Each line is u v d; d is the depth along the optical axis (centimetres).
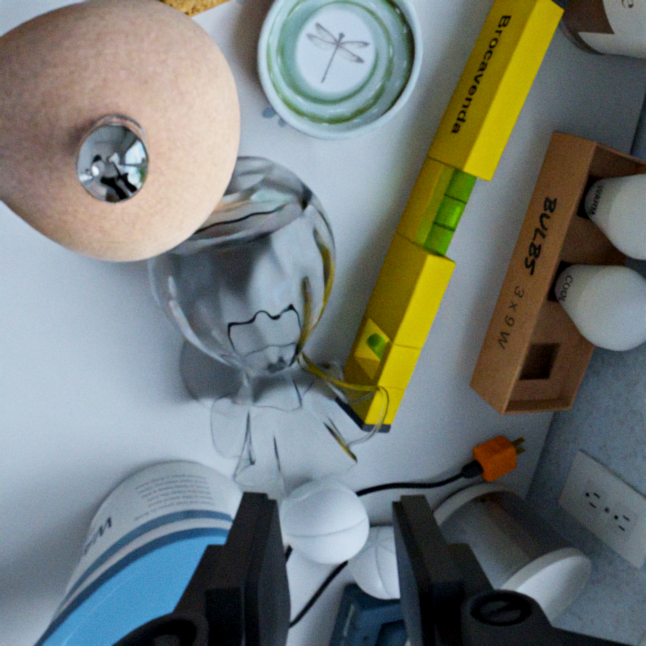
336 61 30.1
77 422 25.5
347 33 30.0
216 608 6.1
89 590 21.6
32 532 25.6
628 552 44.4
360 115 31.2
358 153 33.4
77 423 25.5
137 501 25.9
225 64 11.3
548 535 41.4
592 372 51.4
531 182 42.3
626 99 46.1
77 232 9.0
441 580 7.3
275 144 30.0
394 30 31.2
